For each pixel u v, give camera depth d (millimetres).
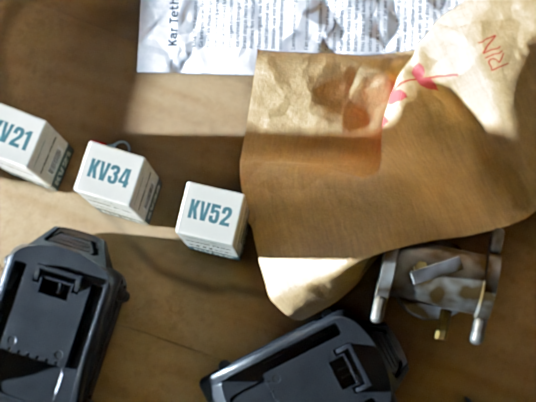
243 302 859
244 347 855
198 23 884
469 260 793
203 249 842
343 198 803
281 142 867
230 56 880
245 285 861
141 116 878
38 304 823
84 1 890
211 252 850
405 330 854
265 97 855
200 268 863
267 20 883
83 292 824
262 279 861
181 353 856
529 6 824
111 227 869
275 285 823
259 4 885
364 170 849
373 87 857
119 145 876
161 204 870
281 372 813
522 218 838
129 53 885
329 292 815
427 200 808
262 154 865
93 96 881
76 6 890
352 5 883
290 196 823
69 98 881
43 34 888
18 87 883
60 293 832
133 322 859
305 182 822
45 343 820
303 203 817
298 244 816
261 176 843
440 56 847
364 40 879
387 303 857
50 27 889
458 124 845
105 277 824
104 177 777
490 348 851
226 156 873
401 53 871
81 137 878
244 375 827
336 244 800
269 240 829
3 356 833
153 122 878
